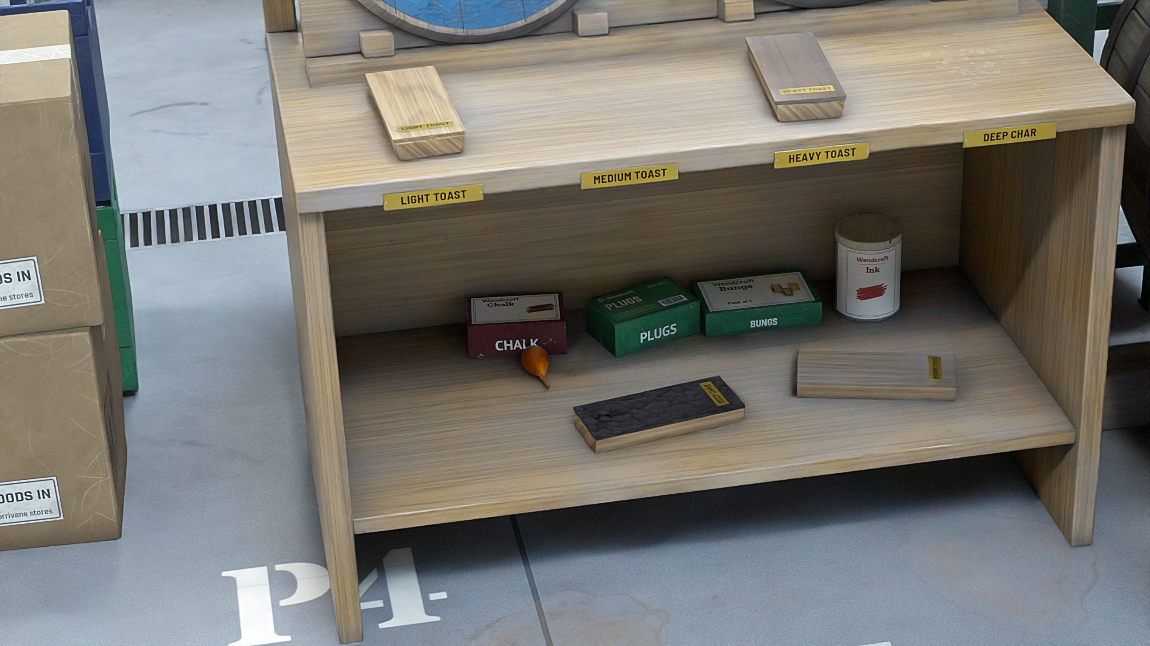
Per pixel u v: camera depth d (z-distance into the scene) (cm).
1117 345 330.5
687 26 292.0
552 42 287.9
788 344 317.2
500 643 289.6
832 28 293.0
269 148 422.0
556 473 290.8
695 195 323.3
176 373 351.5
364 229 316.9
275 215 397.8
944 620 290.5
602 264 325.7
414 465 293.6
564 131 270.4
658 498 316.9
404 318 324.2
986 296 325.1
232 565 306.5
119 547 311.2
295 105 279.8
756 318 319.5
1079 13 307.9
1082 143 282.5
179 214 399.5
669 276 328.4
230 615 296.8
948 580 297.9
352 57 287.8
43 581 304.9
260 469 326.9
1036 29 292.4
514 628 292.2
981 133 270.5
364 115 276.5
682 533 309.3
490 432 299.9
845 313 322.8
